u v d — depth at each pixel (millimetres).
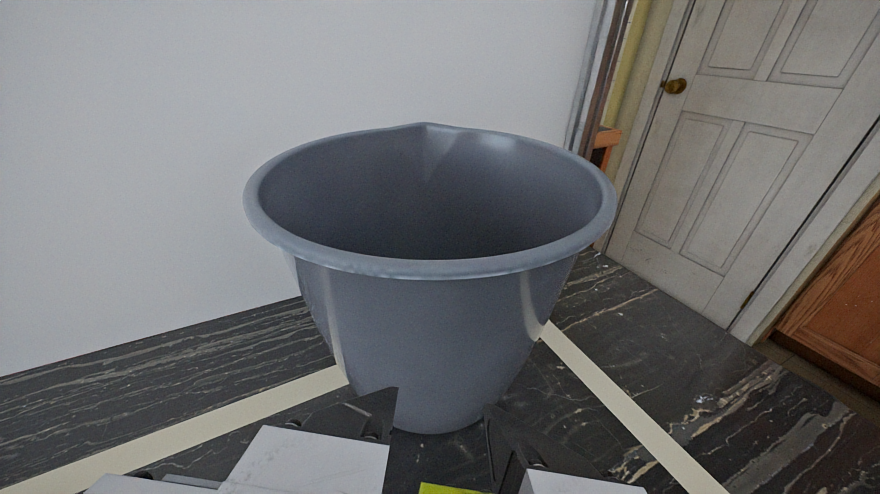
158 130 366
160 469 333
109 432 363
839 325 1218
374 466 101
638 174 1699
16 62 298
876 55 970
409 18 421
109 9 307
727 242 1419
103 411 383
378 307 207
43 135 328
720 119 1346
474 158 424
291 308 530
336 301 220
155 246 422
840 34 1022
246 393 405
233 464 338
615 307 545
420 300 197
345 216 408
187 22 334
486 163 419
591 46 550
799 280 1236
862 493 326
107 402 392
